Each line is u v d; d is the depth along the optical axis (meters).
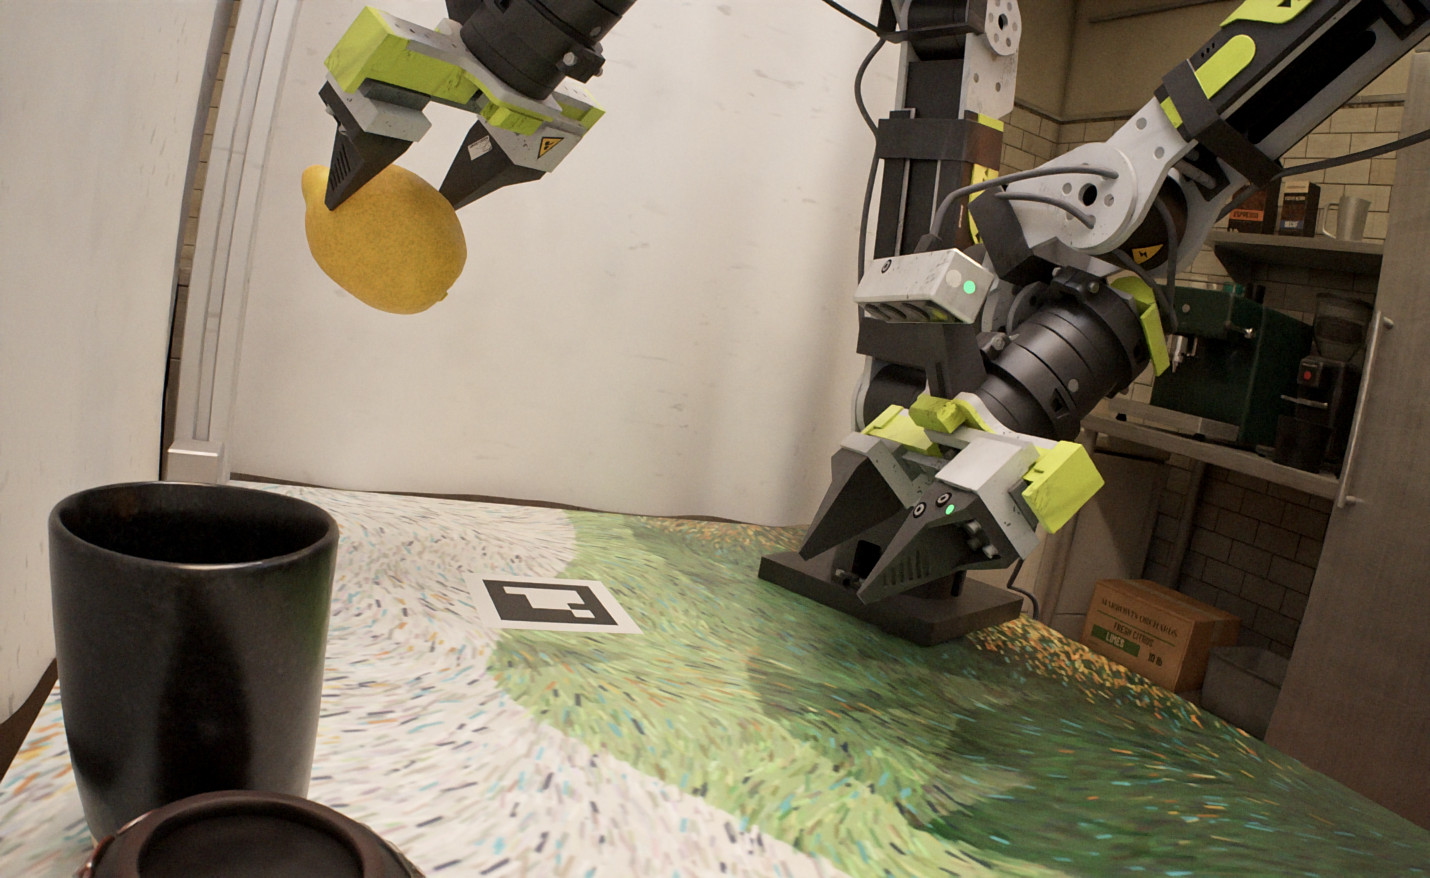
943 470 0.410
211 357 0.587
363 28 0.345
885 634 0.577
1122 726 0.479
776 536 0.792
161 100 0.424
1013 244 0.464
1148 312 0.427
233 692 0.195
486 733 0.356
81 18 0.256
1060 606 2.682
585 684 0.423
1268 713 1.982
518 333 0.727
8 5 0.207
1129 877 0.320
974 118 0.546
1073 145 3.323
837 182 0.782
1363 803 0.406
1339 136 2.281
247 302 0.638
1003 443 0.392
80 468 0.390
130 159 0.399
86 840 0.225
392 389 0.680
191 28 0.436
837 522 0.489
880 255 0.605
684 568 0.644
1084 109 3.270
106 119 0.333
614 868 0.284
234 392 0.613
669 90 0.711
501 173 0.483
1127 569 2.773
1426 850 0.359
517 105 0.416
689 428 0.788
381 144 0.391
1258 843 0.355
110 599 0.178
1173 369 2.353
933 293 0.392
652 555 0.662
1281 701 1.622
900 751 0.409
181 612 0.183
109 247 0.395
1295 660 1.606
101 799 0.192
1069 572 2.664
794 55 0.752
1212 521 2.676
